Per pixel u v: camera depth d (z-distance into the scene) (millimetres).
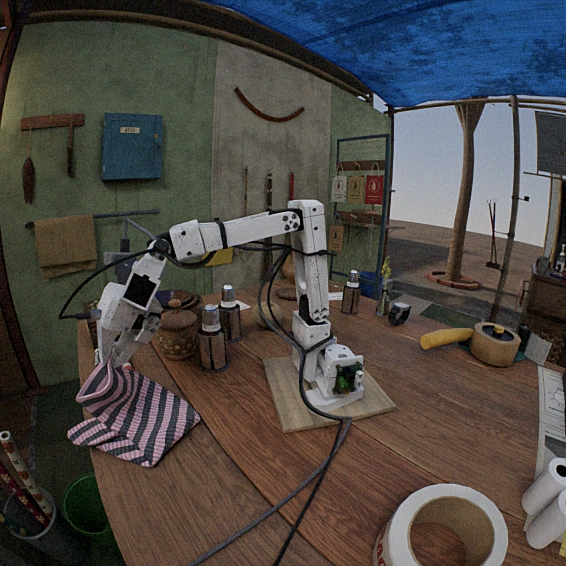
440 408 326
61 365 1346
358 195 2200
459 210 3706
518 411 287
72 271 1264
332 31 1423
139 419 285
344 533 174
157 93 1306
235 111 1666
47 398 1198
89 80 1022
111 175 1219
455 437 270
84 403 236
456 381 383
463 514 148
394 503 199
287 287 858
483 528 122
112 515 167
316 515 195
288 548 162
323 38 1549
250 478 237
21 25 554
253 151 1855
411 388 377
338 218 2474
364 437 290
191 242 249
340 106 2275
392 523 145
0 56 575
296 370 416
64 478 760
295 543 167
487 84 1564
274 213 281
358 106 2435
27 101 834
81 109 1064
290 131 2005
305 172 2222
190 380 392
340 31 1402
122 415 274
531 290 1056
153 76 1247
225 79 1537
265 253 2126
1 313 1041
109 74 1080
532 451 210
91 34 892
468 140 3328
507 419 278
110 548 484
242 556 153
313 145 2197
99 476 206
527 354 426
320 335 326
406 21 1098
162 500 198
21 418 985
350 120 2411
